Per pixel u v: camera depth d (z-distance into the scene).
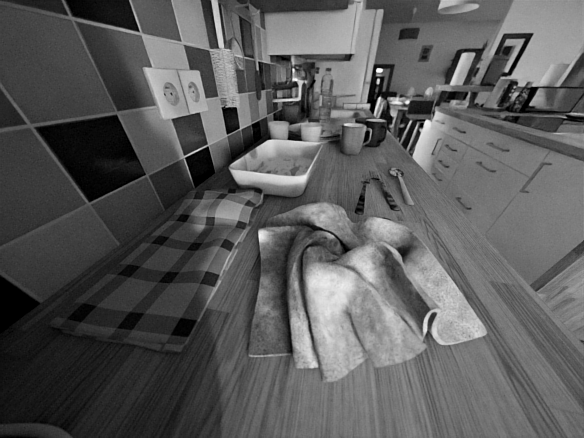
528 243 0.974
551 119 1.360
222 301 0.238
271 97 0.950
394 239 0.294
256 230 0.350
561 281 0.836
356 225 0.343
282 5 0.654
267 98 0.898
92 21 0.252
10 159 0.199
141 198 0.345
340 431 0.151
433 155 1.986
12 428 0.146
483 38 5.835
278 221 0.335
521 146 1.069
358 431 0.151
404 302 0.204
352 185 0.501
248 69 0.684
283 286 0.249
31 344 0.199
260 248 0.293
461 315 0.211
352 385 0.174
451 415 0.159
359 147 0.684
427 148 2.129
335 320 0.198
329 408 0.161
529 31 3.694
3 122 0.193
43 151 0.221
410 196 0.456
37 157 0.217
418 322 0.193
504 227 1.114
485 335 0.209
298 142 0.628
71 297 0.241
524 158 1.045
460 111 1.705
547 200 0.913
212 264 0.263
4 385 0.172
